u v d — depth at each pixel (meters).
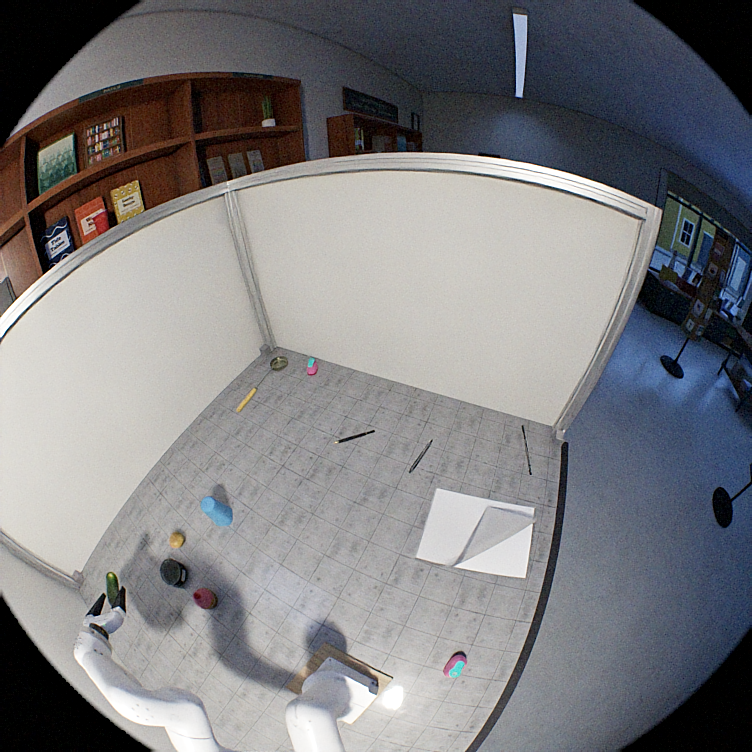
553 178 0.413
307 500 0.720
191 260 0.751
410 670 0.370
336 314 0.973
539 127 2.614
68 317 0.386
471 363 0.862
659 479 1.242
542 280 0.599
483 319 0.747
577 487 1.358
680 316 2.723
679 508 1.022
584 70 0.905
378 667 0.378
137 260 0.560
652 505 1.123
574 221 0.470
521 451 0.810
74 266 0.346
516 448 0.820
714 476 1.053
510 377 0.828
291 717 0.146
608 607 0.757
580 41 0.488
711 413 1.527
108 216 0.618
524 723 0.358
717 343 2.445
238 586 0.511
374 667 0.378
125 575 0.429
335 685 0.281
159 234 0.599
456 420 0.920
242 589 0.507
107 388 0.558
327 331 1.050
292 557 0.592
